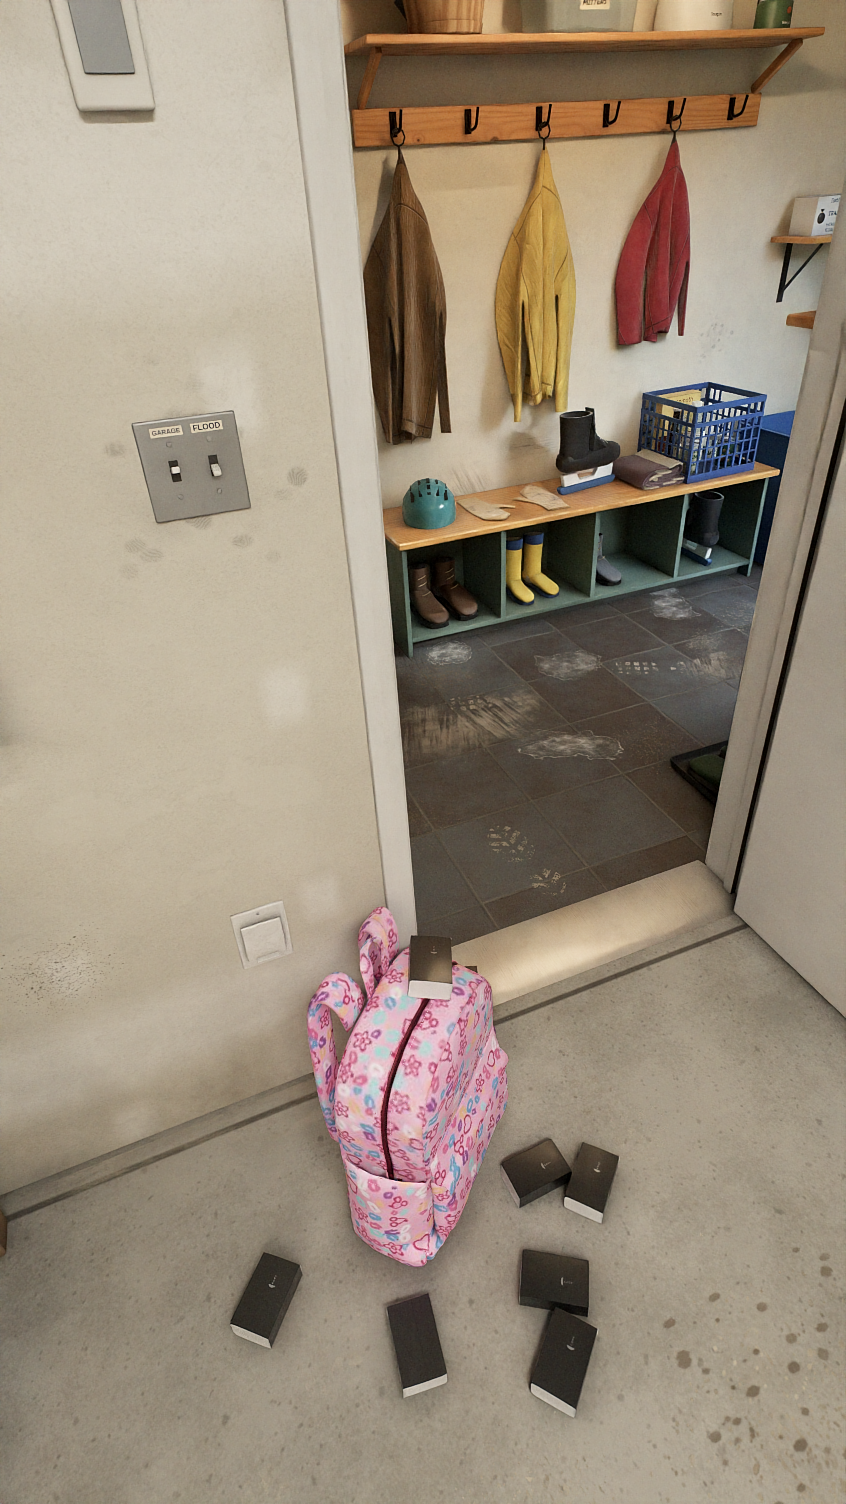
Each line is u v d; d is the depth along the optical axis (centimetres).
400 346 278.8
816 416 141.5
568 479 311.4
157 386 90.8
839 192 319.1
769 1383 119.7
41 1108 140.4
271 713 117.7
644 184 288.9
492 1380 121.3
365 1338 126.3
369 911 146.8
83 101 75.5
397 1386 121.3
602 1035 167.9
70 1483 114.7
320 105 82.6
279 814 127.7
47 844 114.8
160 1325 129.3
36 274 81.8
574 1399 116.3
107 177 80.2
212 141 81.8
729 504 352.0
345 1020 121.3
